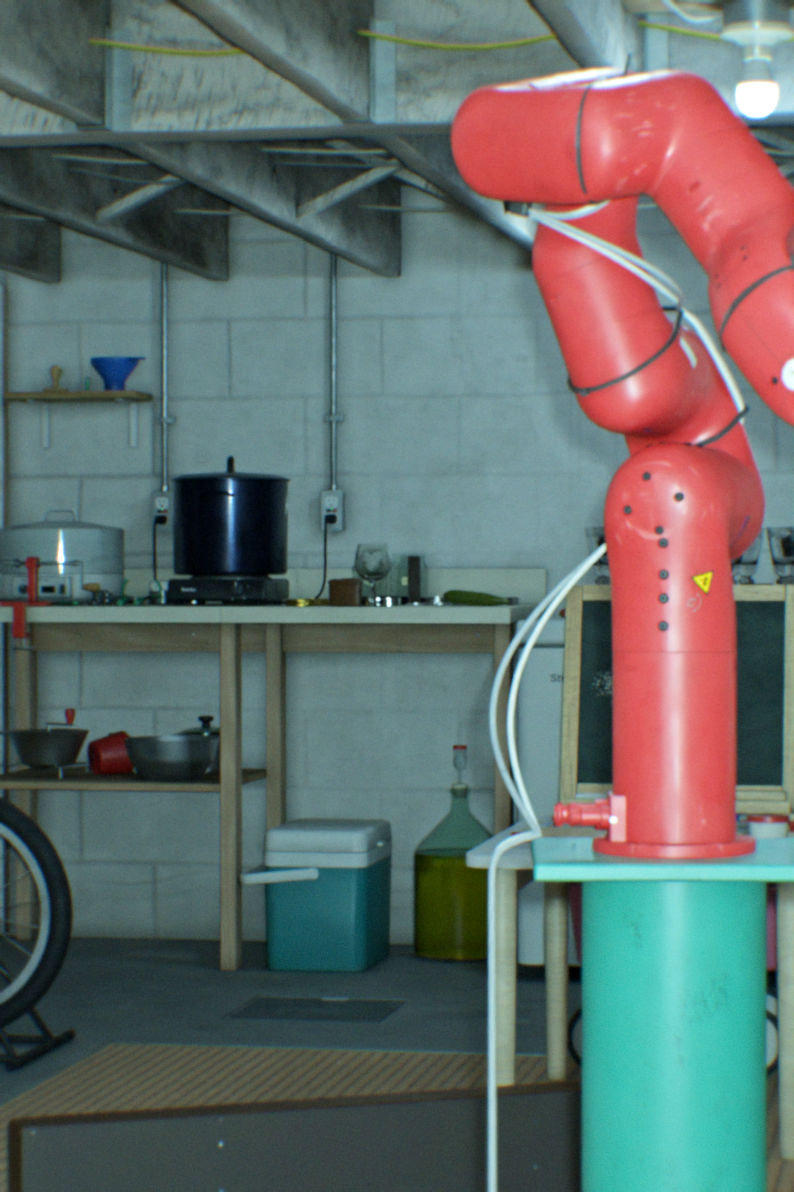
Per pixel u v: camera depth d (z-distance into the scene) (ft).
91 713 25.864
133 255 25.736
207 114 16.597
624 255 7.357
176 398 25.684
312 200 21.326
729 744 7.507
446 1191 14.800
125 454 25.775
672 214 7.102
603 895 7.458
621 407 7.499
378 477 25.368
